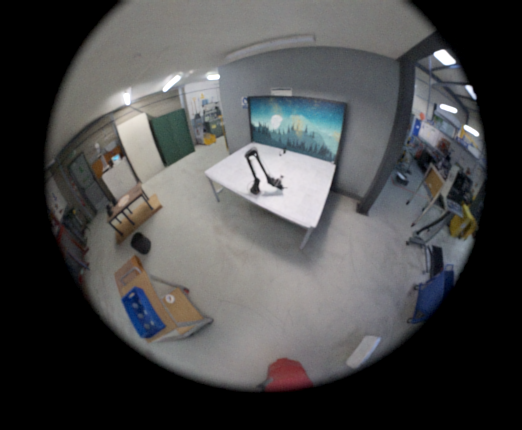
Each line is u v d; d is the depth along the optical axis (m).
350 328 0.395
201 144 4.939
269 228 1.876
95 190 1.504
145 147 2.730
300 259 1.413
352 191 2.139
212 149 4.450
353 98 1.396
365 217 1.771
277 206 1.349
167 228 1.768
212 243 1.645
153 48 0.551
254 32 0.909
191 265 1.297
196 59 1.457
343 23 0.468
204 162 3.691
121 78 0.651
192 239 1.665
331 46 1.108
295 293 1.024
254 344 0.439
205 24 0.552
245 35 0.968
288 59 1.593
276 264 1.387
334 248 1.457
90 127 1.001
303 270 1.274
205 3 0.266
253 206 2.265
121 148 2.255
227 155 3.963
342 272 1.126
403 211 1.583
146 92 2.186
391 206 1.794
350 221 1.781
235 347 0.375
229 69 2.285
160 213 2.036
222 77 2.510
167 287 0.901
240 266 1.371
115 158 1.909
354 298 0.753
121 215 1.751
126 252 1.075
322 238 1.631
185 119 3.670
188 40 0.745
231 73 2.323
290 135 2.204
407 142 2.498
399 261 0.861
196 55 1.279
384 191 2.183
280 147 2.464
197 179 2.994
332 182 2.340
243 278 1.228
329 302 0.825
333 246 1.487
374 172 1.696
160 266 1.145
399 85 0.743
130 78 0.849
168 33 0.451
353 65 1.110
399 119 0.902
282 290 1.077
